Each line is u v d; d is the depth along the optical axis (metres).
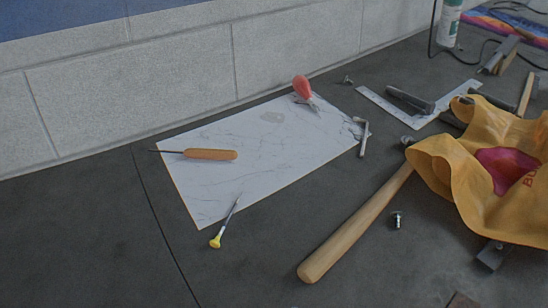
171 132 0.571
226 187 0.463
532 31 1.187
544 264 0.319
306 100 0.703
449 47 1.020
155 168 0.476
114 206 0.382
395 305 0.293
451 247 0.371
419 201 0.458
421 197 0.466
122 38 0.496
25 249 0.259
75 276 0.256
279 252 0.363
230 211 0.413
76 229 0.322
